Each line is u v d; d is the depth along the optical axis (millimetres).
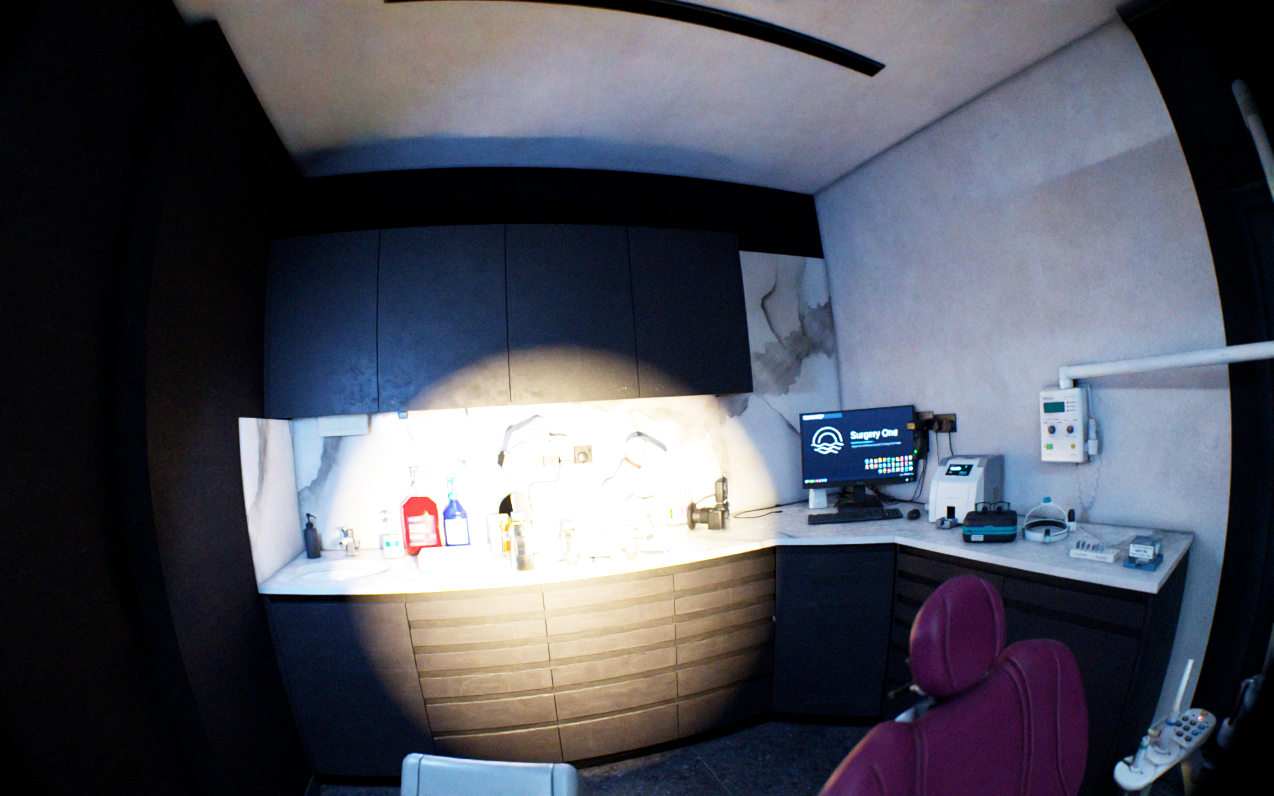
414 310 1955
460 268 2012
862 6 1235
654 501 2541
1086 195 1232
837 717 1915
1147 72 817
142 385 914
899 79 1624
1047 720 525
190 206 1091
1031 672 564
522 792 751
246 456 1544
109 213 801
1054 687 547
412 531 2070
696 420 2623
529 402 2060
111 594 760
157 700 820
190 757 851
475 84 1701
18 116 405
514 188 2448
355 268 1895
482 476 2332
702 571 1958
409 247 1959
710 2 1310
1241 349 659
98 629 675
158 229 933
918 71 1543
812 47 1492
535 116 1996
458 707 1675
